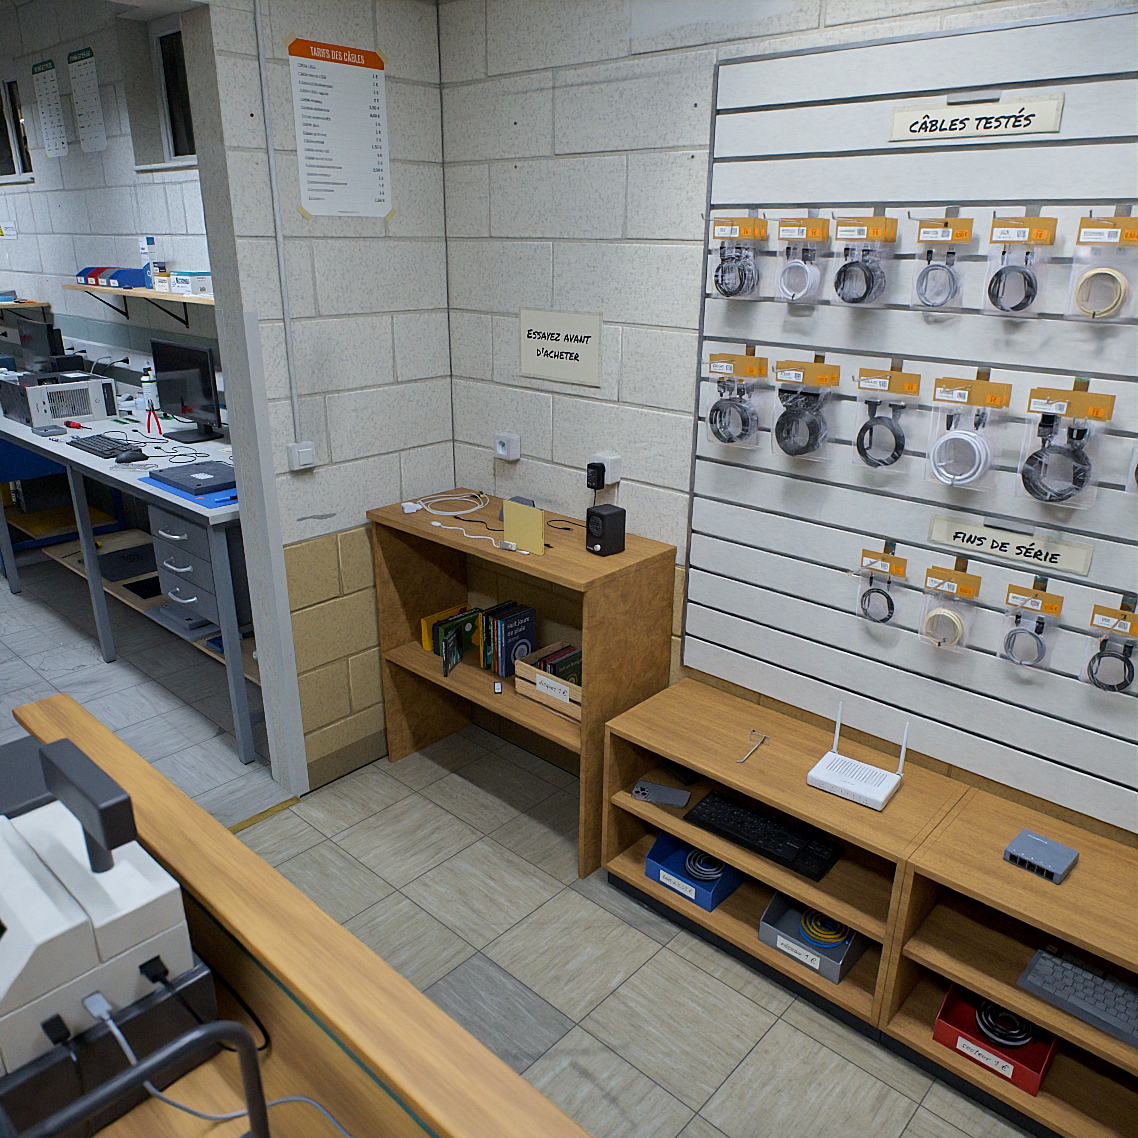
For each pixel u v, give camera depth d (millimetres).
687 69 2093
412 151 2614
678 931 2350
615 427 2516
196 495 2894
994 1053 1836
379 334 2687
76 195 4486
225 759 3097
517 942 2308
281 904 935
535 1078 1935
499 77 2479
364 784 2965
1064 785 1906
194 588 2970
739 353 2168
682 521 2442
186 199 3772
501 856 2628
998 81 1657
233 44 2174
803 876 2104
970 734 2024
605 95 2260
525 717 2547
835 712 2244
